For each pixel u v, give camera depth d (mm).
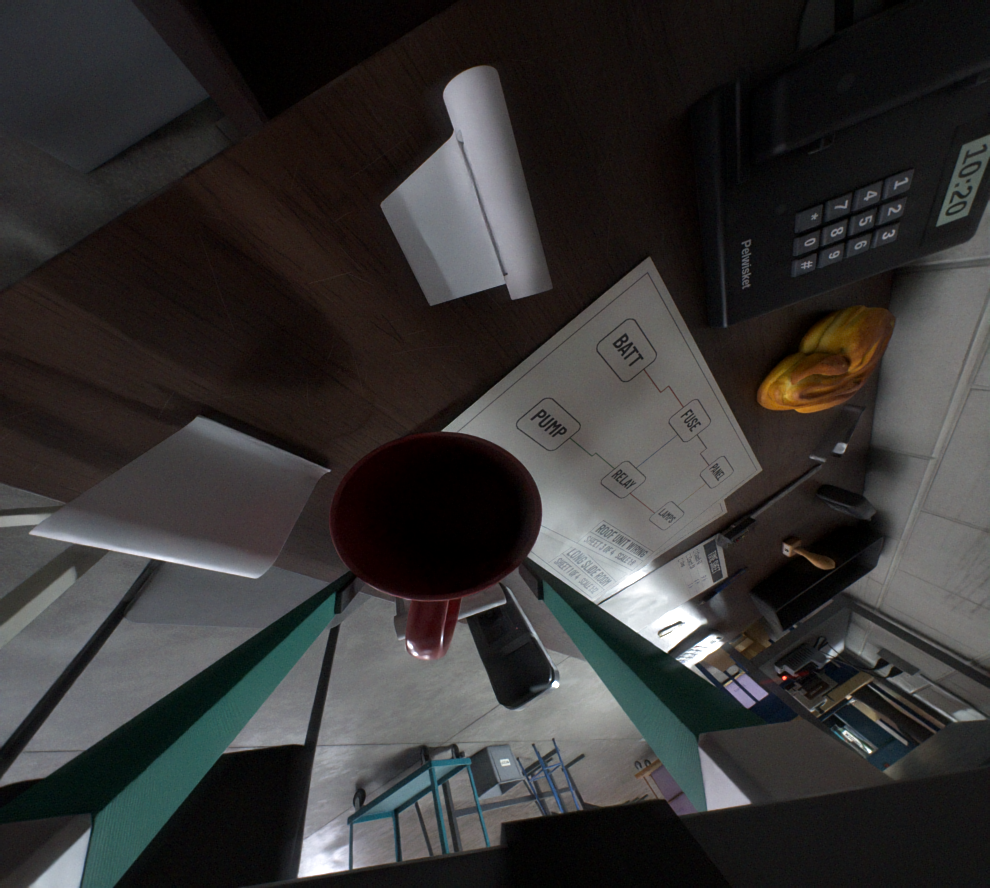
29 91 413
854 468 589
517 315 228
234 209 154
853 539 701
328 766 1894
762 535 592
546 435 286
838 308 348
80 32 391
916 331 383
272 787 473
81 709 1102
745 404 375
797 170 213
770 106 176
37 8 353
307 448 222
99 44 412
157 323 164
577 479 330
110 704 1134
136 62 455
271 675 66
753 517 523
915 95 170
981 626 767
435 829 3319
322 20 374
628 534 417
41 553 828
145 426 184
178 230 151
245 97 288
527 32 159
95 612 953
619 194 212
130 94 488
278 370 193
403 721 1944
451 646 1721
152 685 1157
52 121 459
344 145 156
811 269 252
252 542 165
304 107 146
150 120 544
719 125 195
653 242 237
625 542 424
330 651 671
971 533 566
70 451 177
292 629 76
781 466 484
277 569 570
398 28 453
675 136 206
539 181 192
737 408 373
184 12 208
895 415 488
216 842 408
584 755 3930
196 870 384
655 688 52
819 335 330
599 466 333
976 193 232
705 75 195
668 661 59
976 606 719
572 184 199
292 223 163
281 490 200
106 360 164
